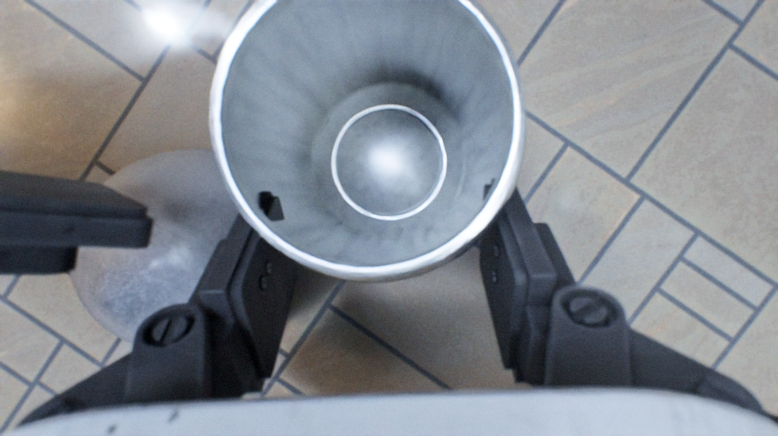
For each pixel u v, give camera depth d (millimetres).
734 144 192
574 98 194
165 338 84
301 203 156
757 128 192
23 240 68
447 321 200
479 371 201
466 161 189
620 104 193
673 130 193
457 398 52
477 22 81
